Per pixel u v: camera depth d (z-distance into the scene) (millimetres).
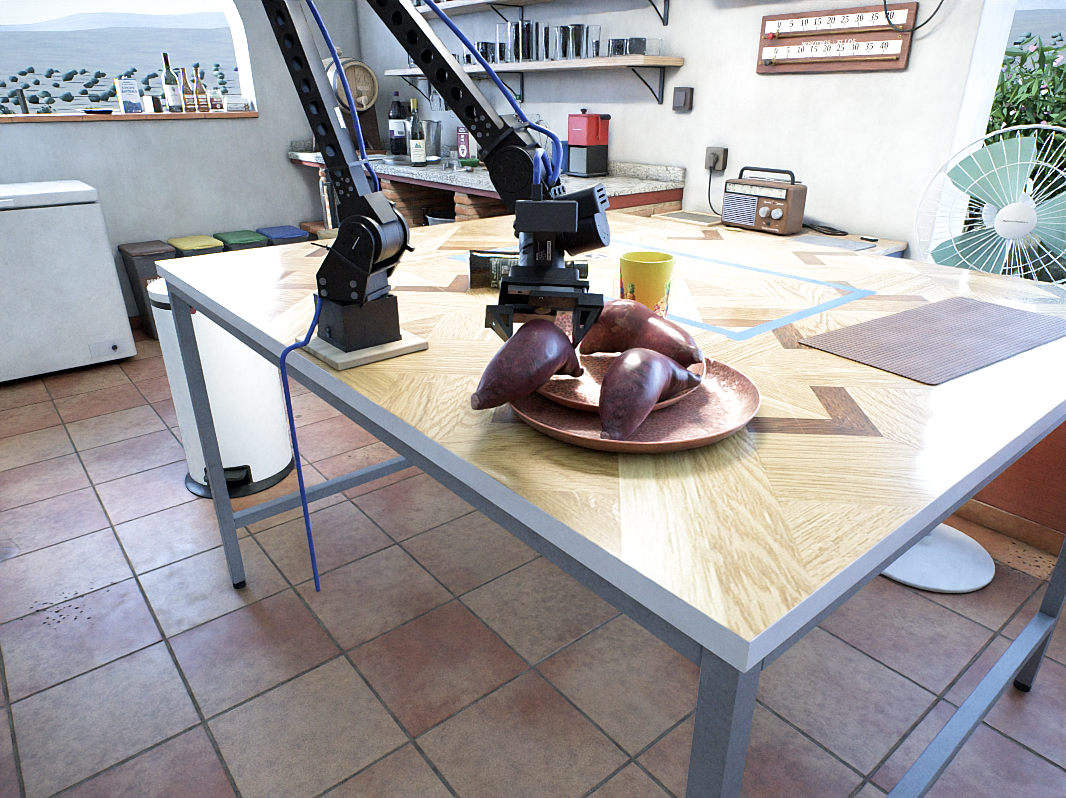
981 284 1373
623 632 1771
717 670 527
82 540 2145
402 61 4058
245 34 3967
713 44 2494
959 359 981
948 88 1967
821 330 1110
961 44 1916
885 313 1195
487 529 2192
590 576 621
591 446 720
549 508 636
